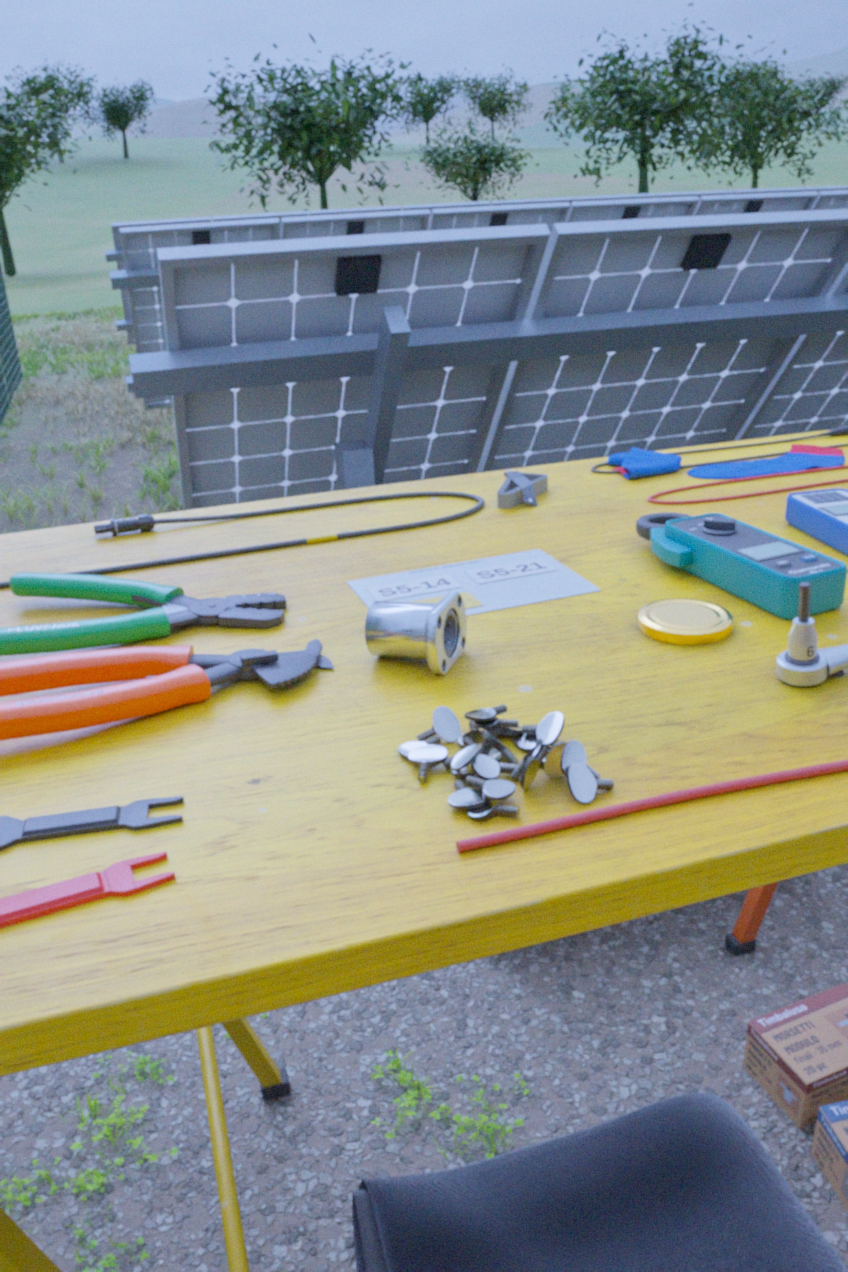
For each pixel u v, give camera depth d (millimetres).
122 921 471
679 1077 1377
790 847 508
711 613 749
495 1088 1359
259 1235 1190
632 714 632
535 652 724
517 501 1059
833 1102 1297
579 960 1599
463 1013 1507
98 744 629
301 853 514
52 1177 1274
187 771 594
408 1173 1260
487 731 586
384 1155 1286
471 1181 1173
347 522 1034
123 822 541
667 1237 1136
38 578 845
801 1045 1312
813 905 1690
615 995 1526
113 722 655
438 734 609
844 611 765
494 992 1544
